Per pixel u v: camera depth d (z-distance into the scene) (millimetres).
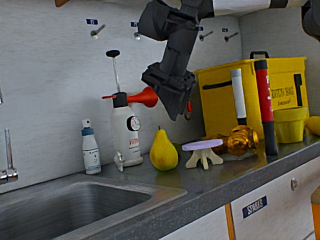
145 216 460
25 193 774
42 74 912
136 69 1133
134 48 1133
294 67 1218
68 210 792
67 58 965
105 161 1030
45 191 765
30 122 883
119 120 942
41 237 743
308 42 1335
